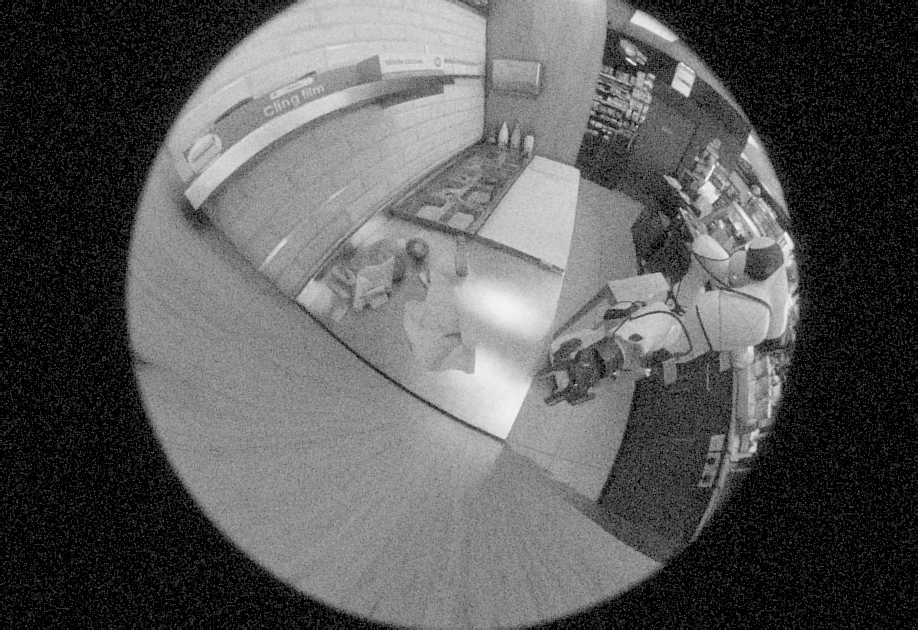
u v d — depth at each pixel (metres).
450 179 0.893
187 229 0.059
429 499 0.059
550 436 1.038
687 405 0.526
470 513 0.057
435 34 0.320
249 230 0.284
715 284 0.272
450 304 0.527
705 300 0.171
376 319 0.518
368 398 0.176
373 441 0.091
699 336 0.175
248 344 0.073
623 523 0.068
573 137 0.848
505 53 0.555
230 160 0.085
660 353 0.191
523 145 1.025
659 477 0.413
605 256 1.811
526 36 0.410
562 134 0.870
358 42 0.193
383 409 0.172
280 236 0.379
